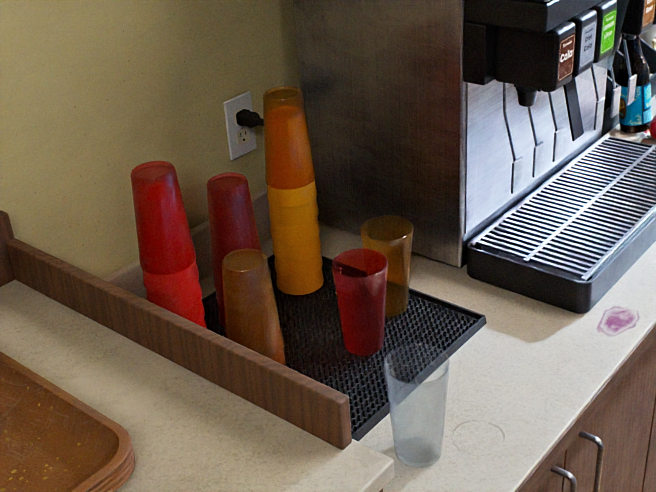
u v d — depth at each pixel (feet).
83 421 3.230
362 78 5.143
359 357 4.606
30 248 4.199
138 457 3.217
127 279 4.957
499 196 5.383
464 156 4.934
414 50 4.822
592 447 4.840
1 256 4.281
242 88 5.400
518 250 5.067
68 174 4.582
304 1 5.187
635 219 5.275
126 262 5.050
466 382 4.418
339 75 5.248
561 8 4.344
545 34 4.370
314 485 3.036
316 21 5.191
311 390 3.144
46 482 3.017
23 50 4.196
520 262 5.314
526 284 4.987
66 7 4.313
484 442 4.039
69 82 4.440
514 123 5.279
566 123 5.859
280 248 5.027
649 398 5.498
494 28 4.551
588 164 5.984
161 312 3.643
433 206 5.195
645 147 6.130
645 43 7.629
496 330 4.779
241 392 3.445
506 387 4.363
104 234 4.872
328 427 3.164
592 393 4.281
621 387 4.964
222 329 4.934
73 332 3.945
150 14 4.715
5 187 4.317
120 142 4.788
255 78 5.464
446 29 4.635
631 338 4.636
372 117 5.217
